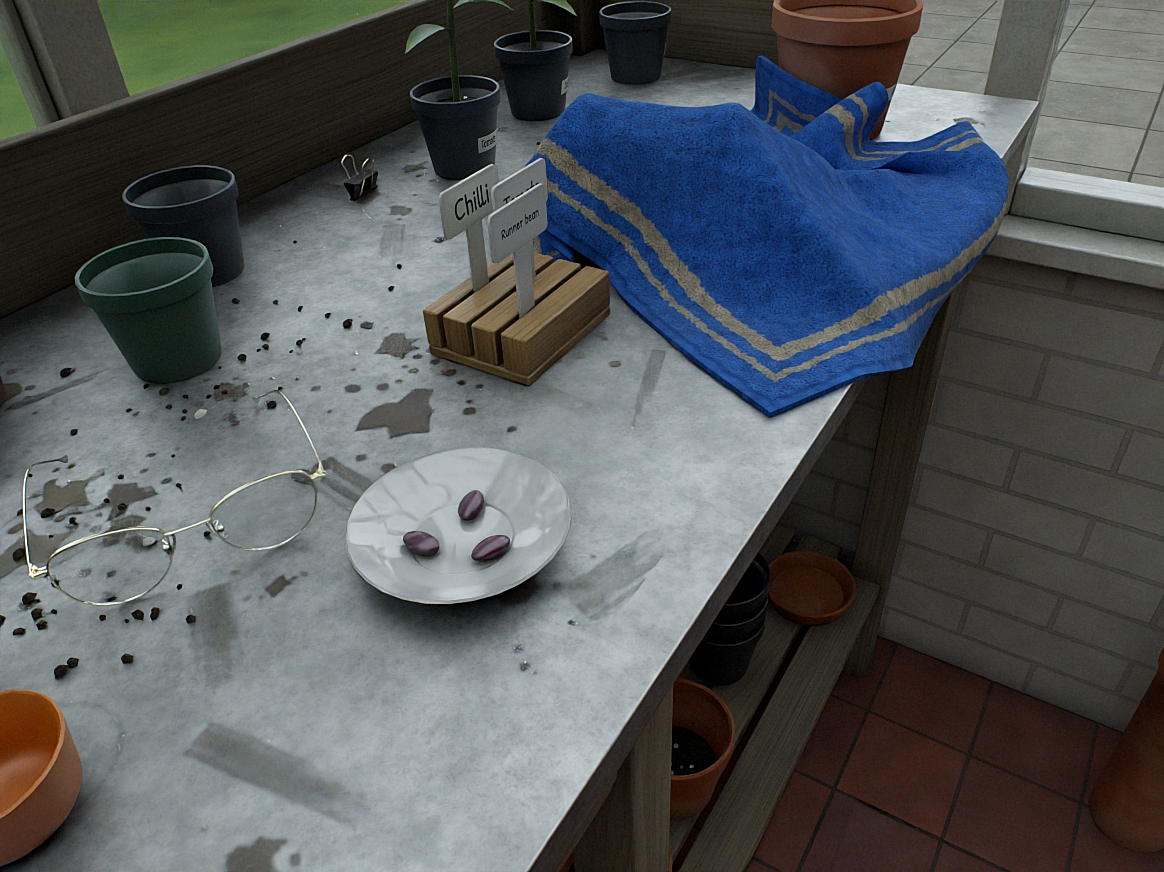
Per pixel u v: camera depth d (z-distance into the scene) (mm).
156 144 718
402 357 595
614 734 366
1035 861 1214
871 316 593
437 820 340
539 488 463
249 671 398
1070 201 1023
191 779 357
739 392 544
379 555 433
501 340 552
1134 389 1075
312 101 837
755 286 618
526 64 902
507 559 434
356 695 386
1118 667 1301
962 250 688
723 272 626
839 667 1212
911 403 1130
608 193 641
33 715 353
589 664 394
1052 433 1160
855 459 1348
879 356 570
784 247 607
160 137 720
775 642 1250
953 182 767
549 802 344
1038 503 1226
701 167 612
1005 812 1269
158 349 562
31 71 718
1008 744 1352
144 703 387
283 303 659
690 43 1082
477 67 1019
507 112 973
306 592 434
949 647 1452
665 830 615
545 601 423
